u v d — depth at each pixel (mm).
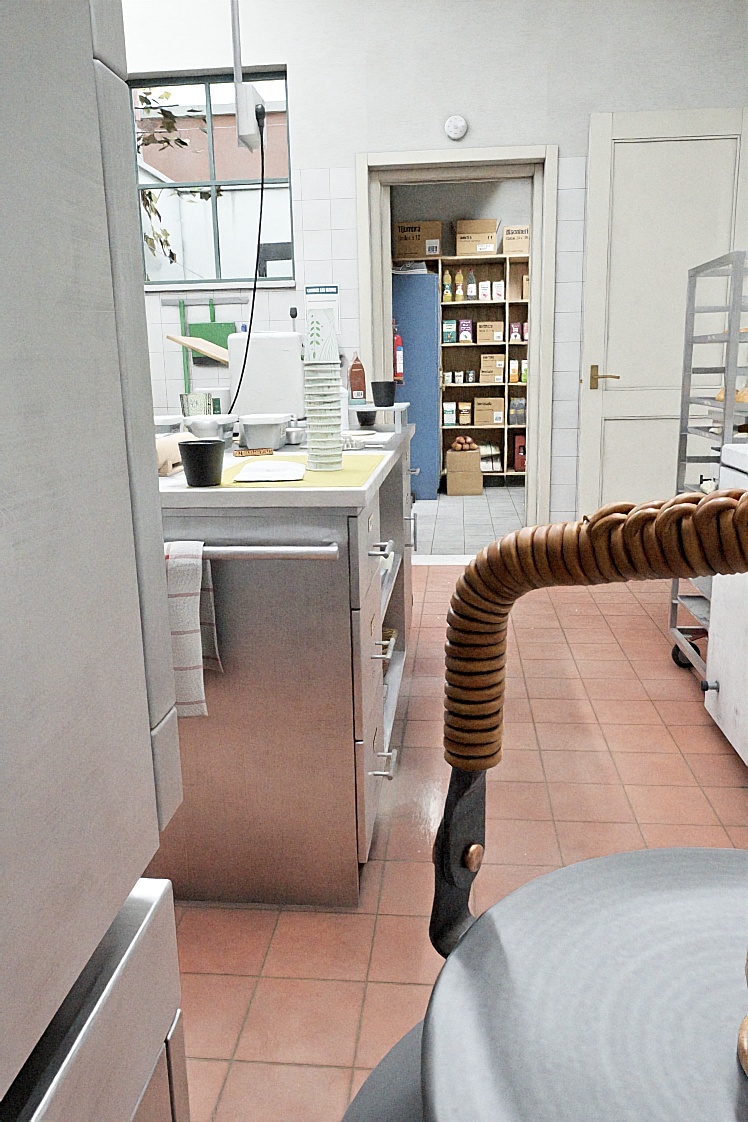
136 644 401
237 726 1735
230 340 2760
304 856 1786
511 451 8182
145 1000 412
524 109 4316
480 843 166
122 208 384
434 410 7059
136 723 401
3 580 284
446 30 4271
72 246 334
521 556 137
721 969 150
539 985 145
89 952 350
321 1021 1490
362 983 1579
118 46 379
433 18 4265
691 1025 138
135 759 399
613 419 4441
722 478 2468
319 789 1749
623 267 4275
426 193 7762
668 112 4099
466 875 163
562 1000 142
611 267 4279
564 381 4588
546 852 1988
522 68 4276
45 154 312
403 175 4542
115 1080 376
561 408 4620
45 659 313
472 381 7674
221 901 1829
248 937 1714
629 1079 127
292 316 3244
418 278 6843
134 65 4448
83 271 344
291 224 4648
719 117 4090
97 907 358
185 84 4554
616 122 4122
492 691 149
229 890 1821
